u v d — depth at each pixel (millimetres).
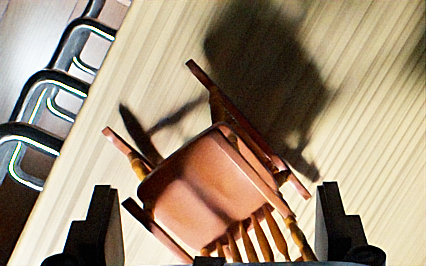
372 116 334
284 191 340
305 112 327
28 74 1140
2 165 463
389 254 365
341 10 312
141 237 335
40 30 1118
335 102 328
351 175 344
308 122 329
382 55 323
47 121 1176
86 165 316
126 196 326
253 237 346
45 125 1178
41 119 1173
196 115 317
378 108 333
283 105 323
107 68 302
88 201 323
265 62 314
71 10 1116
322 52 317
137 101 310
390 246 363
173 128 318
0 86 1139
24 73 1138
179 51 305
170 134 318
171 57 305
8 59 1125
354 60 322
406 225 360
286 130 328
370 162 343
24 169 1199
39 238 325
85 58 1149
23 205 1223
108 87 305
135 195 326
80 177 318
